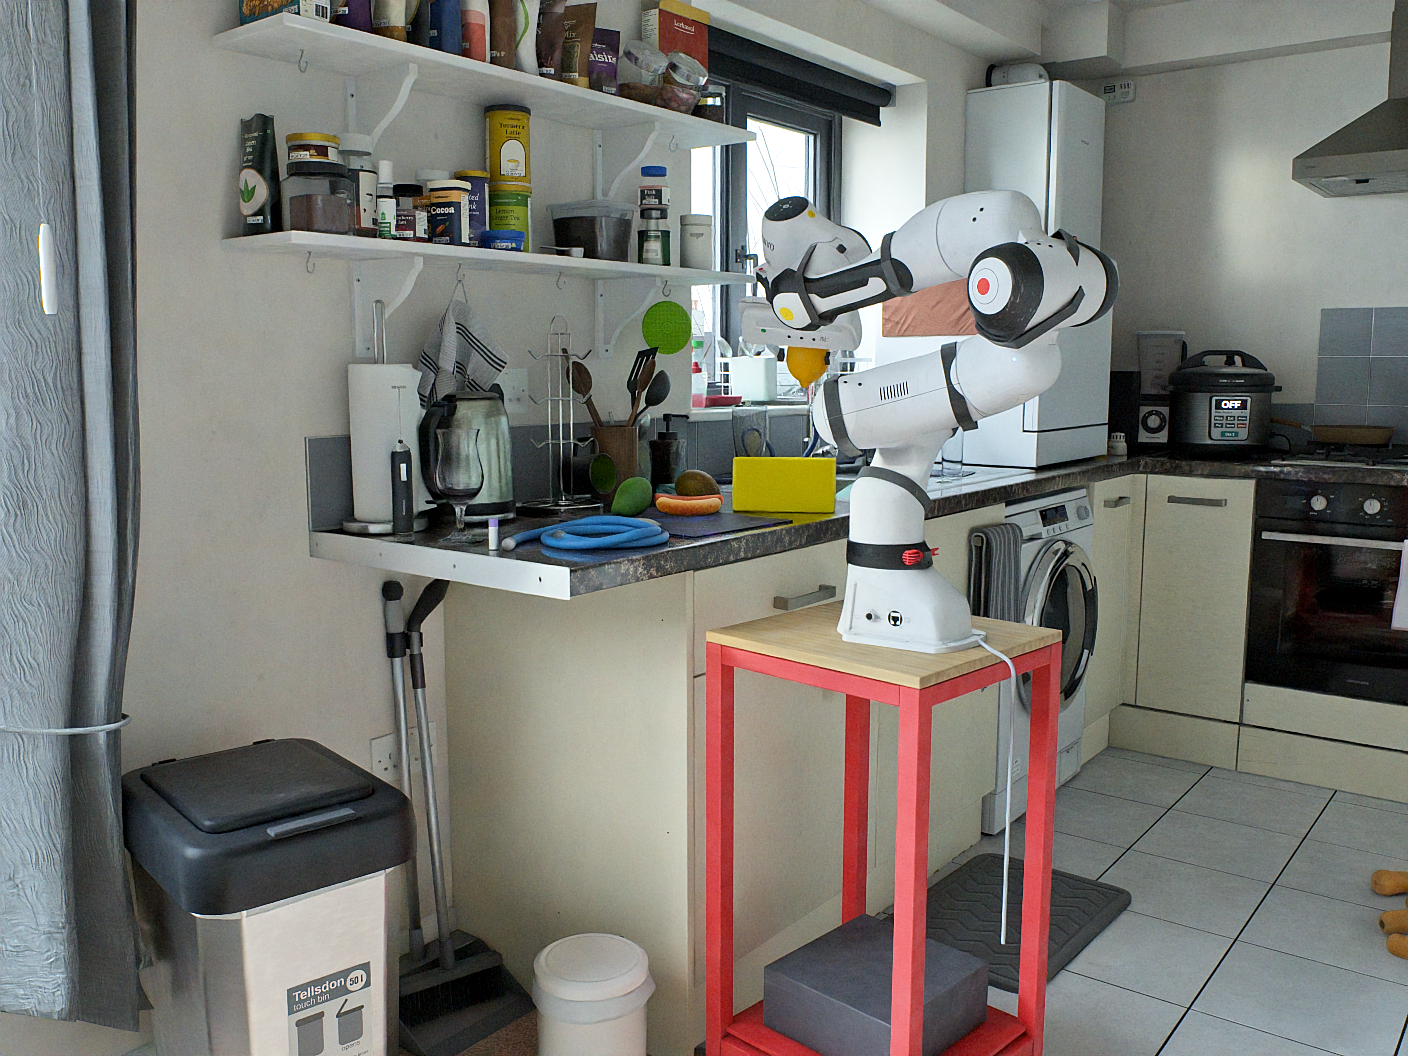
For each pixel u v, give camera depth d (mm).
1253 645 3424
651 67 2323
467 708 2259
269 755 1739
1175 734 3578
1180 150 3967
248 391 1917
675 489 2325
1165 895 2669
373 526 1980
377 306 2033
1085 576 3187
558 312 2455
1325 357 3755
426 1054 2034
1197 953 2403
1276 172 3792
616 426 2507
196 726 1892
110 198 1569
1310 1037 2094
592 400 2557
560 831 2135
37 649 1543
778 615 1910
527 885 2207
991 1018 1897
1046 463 3208
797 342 1987
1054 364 1510
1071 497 3243
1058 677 1804
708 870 1847
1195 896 2662
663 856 1985
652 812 1990
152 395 1791
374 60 1906
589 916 2112
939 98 3677
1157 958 2384
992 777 2923
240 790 1588
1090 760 3585
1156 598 3584
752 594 2040
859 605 1744
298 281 1972
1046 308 1444
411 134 2127
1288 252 3796
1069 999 2232
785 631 1796
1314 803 3219
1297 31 3586
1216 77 3872
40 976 1498
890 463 1765
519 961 2245
